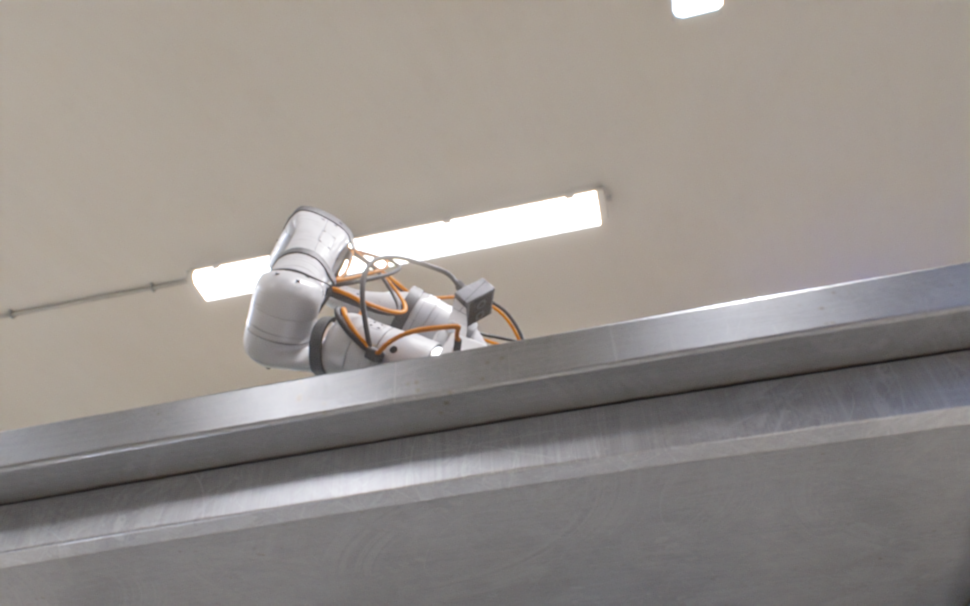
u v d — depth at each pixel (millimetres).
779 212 2929
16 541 627
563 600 835
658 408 573
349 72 2458
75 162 2675
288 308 813
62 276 3049
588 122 2616
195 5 2297
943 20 2415
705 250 3054
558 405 585
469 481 573
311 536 717
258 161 2688
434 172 2742
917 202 2920
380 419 590
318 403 590
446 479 574
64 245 2937
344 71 2456
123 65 2426
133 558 733
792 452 639
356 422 592
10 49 2384
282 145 2644
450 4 2313
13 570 739
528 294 3199
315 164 2703
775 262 3115
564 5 2327
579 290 3192
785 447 552
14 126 2571
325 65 2439
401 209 2856
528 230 2836
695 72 2500
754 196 2870
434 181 2770
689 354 546
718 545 753
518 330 1247
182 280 3071
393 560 757
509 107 2565
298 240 1021
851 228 3000
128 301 3157
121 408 3661
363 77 2472
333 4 2303
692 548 757
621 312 3296
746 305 560
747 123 2644
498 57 2437
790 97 2580
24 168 2688
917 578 813
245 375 3518
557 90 2526
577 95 2542
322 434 602
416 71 2462
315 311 836
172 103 2522
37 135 2597
